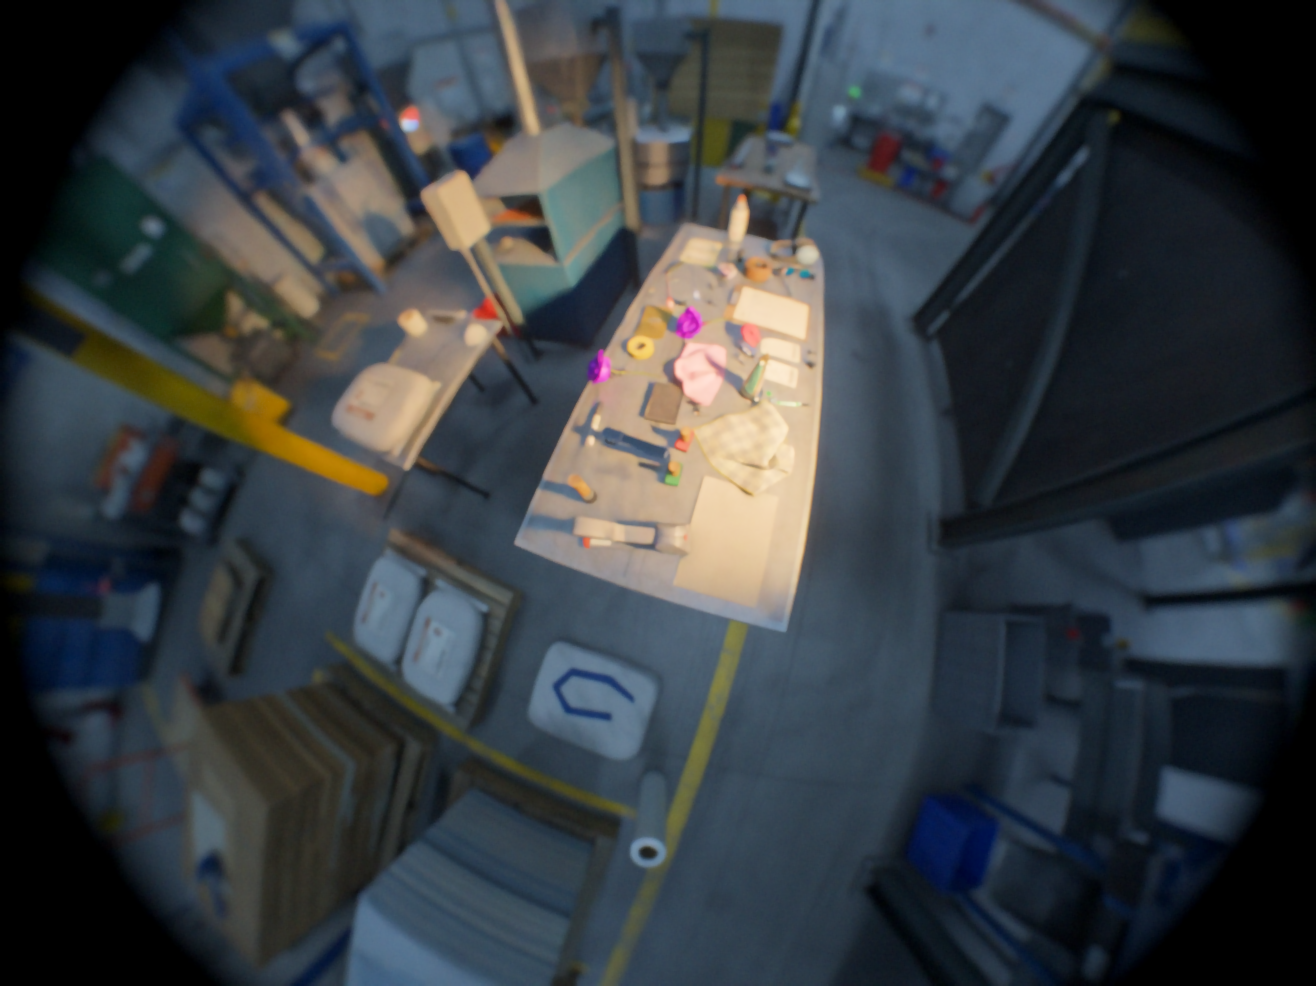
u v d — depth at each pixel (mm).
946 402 1920
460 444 1767
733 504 699
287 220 1857
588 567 650
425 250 2769
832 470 1701
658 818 824
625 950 700
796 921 753
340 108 1640
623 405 803
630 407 800
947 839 726
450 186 860
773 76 1838
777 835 979
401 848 829
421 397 999
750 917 784
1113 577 1326
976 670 1011
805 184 1487
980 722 867
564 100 1018
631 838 989
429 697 1025
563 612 1418
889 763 1084
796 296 991
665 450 709
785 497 709
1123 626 1162
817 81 2759
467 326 1250
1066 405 885
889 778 1050
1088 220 612
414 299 2413
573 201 1229
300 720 726
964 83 2746
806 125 3465
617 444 747
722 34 1568
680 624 1404
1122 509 563
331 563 1449
